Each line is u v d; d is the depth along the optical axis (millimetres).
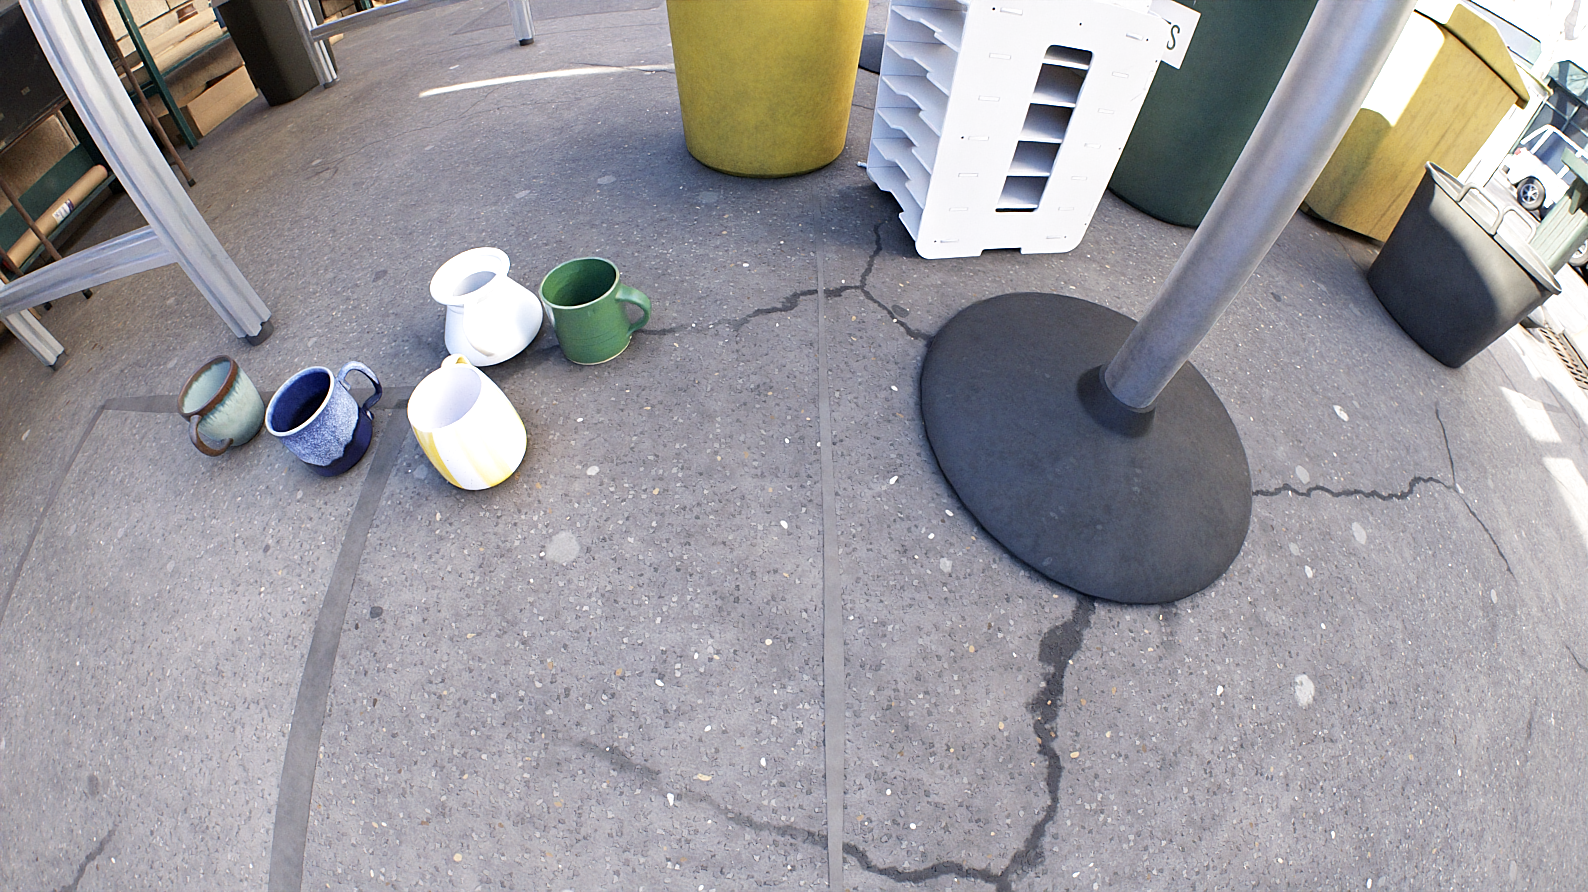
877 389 581
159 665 328
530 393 556
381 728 349
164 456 468
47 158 719
